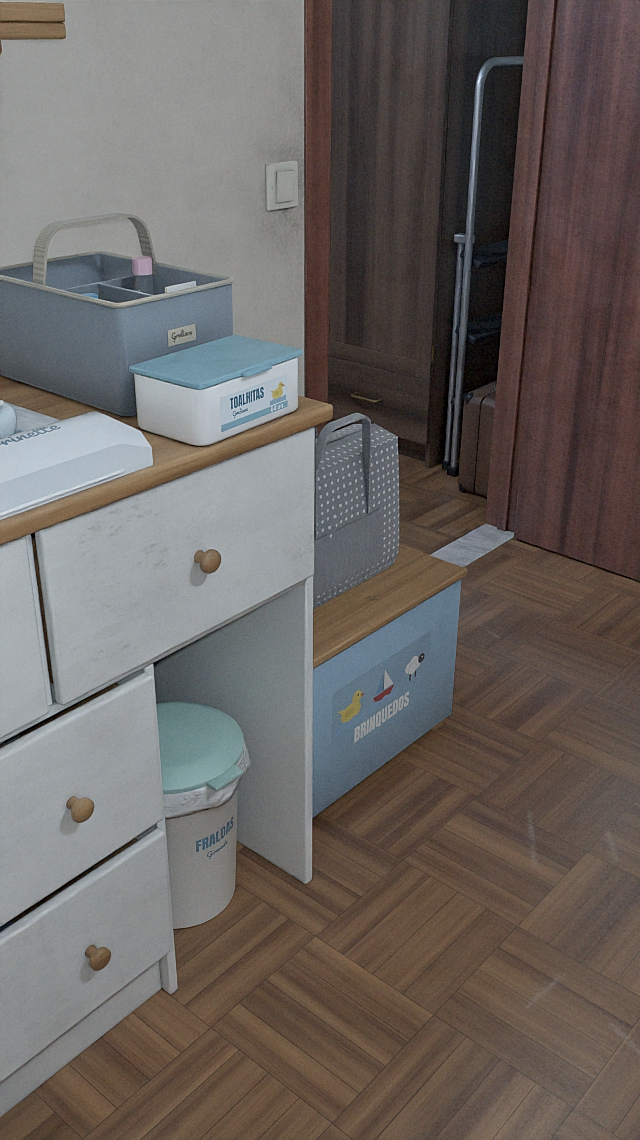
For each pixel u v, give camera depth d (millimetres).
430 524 3245
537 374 2906
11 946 1340
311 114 2002
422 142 3218
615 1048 1589
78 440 1196
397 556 2188
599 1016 1640
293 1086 1528
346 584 2043
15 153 1575
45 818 1318
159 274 1591
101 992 1506
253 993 1674
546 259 2773
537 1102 1509
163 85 1737
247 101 1882
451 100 3141
